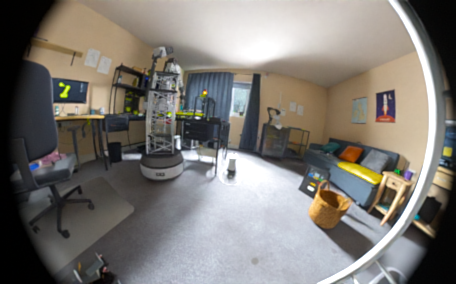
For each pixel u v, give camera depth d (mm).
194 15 836
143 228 408
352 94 1309
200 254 373
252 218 720
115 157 988
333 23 446
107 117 768
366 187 530
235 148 3078
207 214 716
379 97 624
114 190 576
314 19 552
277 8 610
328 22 478
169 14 713
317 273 178
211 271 280
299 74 2193
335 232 412
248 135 2856
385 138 578
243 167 1798
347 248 229
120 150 1082
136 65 1284
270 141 2349
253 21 943
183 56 2052
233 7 716
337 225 471
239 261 355
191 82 2825
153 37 1130
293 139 2769
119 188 633
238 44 1591
